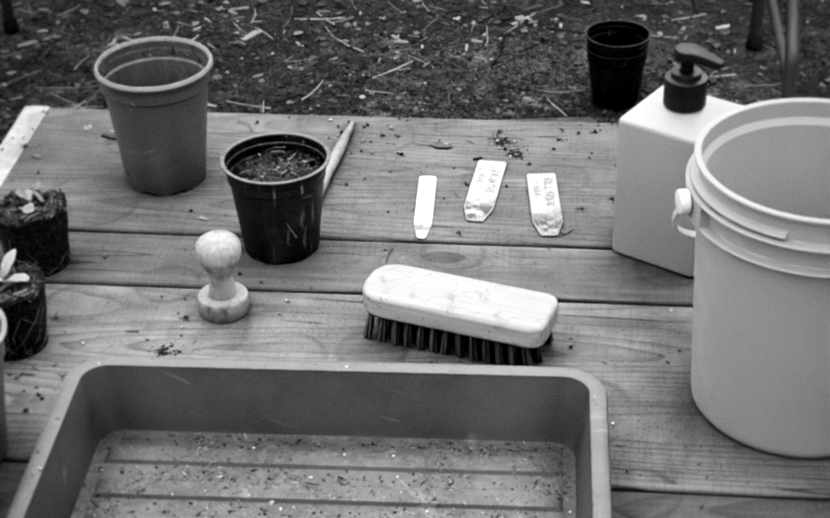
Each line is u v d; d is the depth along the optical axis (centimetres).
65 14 376.4
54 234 135.3
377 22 370.2
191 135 145.3
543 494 112.1
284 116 160.2
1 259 139.4
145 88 140.2
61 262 137.3
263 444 117.6
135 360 117.4
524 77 344.9
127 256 139.4
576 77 345.2
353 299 133.2
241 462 115.6
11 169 152.5
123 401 118.3
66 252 137.7
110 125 159.4
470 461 115.2
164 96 141.2
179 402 118.0
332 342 128.2
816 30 362.1
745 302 109.8
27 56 359.2
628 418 119.5
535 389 115.5
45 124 159.8
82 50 361.0
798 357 110.0
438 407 116.6
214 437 118.4
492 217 143.4
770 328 109.6
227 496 112.6
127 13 376.7
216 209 145.6
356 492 112.7
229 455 116.3
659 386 122.6
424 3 378.7
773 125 117.7
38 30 370.6
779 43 304.7
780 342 109.9
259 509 111.8
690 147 128.5
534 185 147.5
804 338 109.0
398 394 116.4
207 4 380.1
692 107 130.0
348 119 159.3
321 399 117.1
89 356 127.4
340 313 131.6
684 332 128.3
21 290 125.3
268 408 117.7
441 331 127.0
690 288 133.5
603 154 152.4
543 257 137.9
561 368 115.5
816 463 114.8
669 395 121.6
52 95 342.9
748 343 111.4
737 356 112.7
